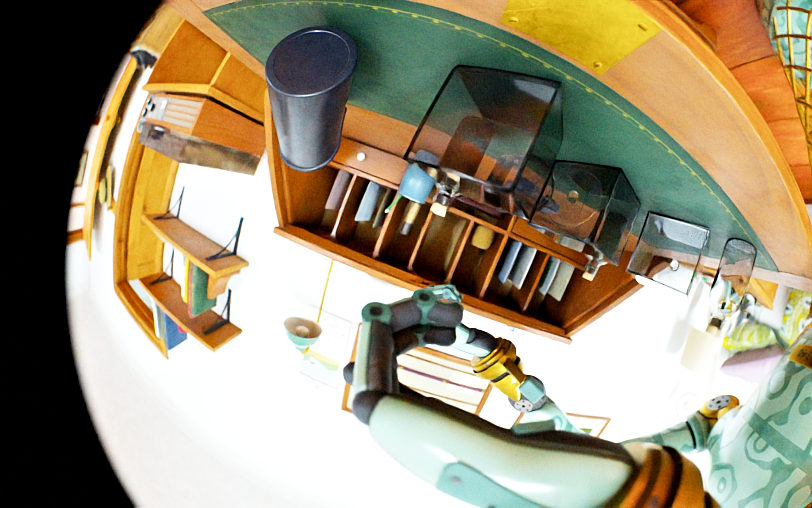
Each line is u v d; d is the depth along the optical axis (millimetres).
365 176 556
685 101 95
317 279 759
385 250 689
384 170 565
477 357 342
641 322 1048
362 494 955
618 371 1074
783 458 103
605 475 55
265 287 716
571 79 125
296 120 139
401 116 289
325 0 79
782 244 146
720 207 171
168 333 468
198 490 357
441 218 777
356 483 935
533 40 103
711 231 224
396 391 101
